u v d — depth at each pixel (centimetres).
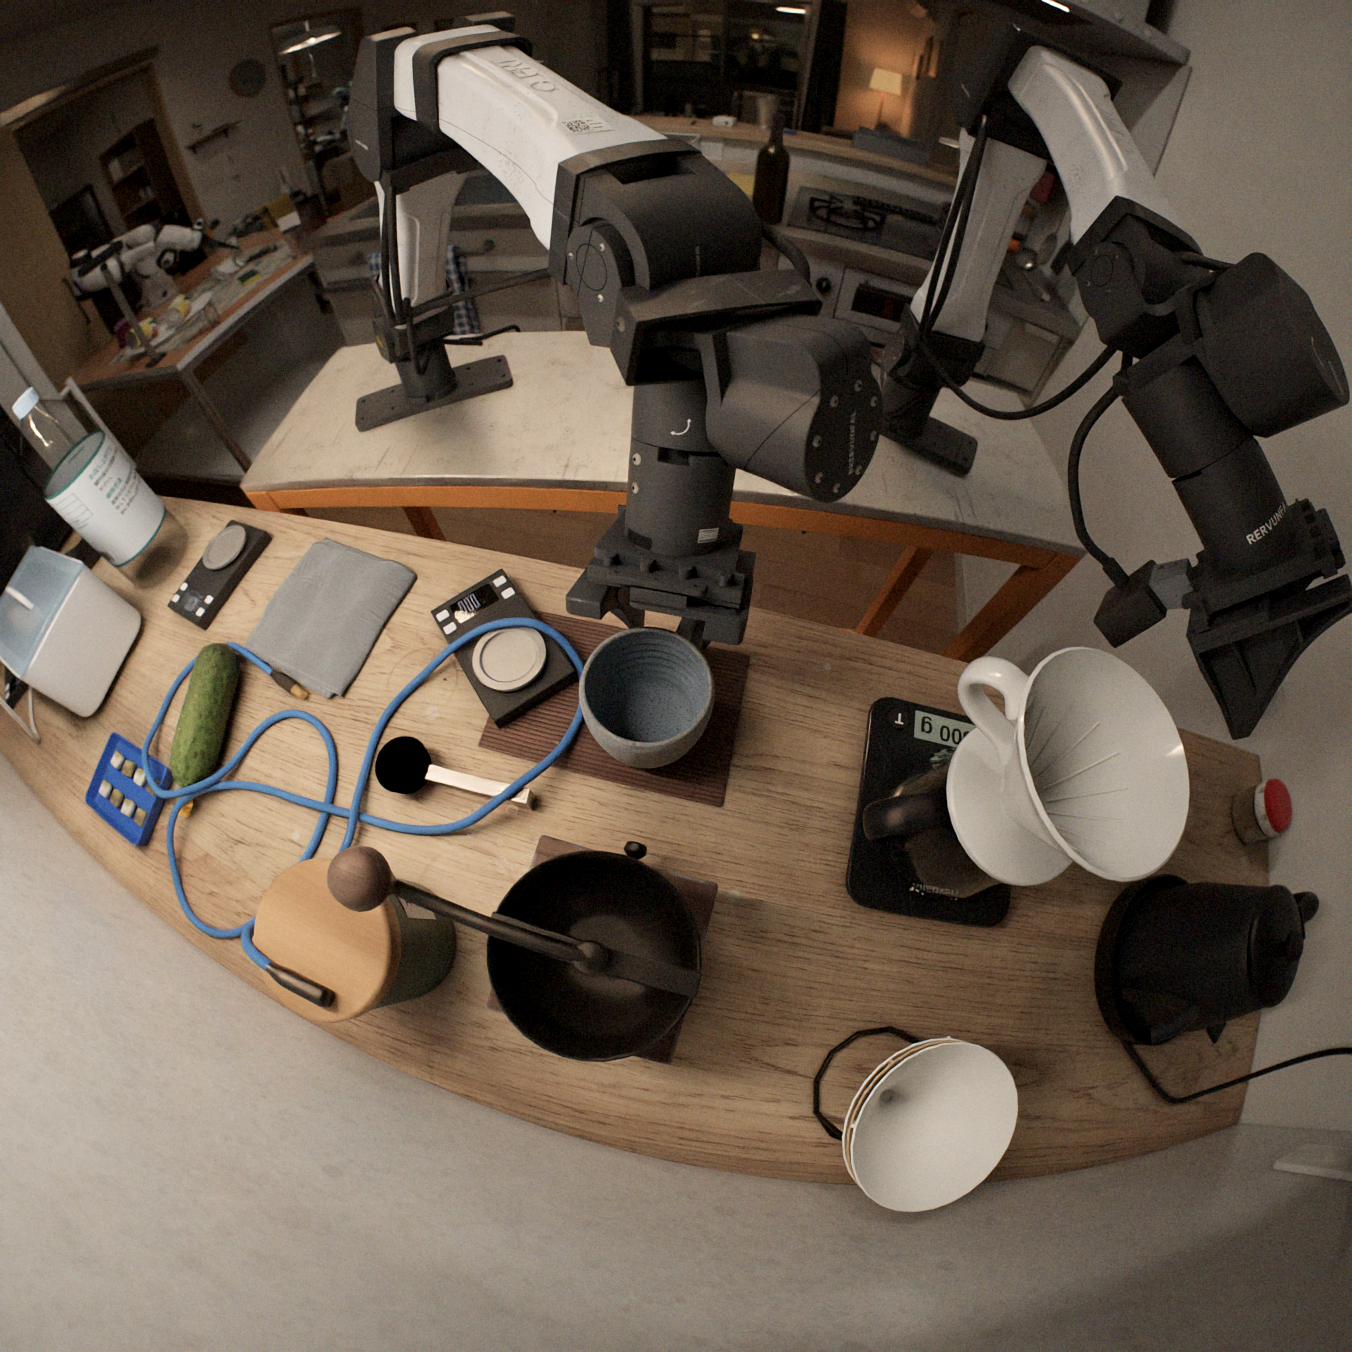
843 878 36.6
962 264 34.2
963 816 26.3
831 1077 30.0
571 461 51.6
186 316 114.9
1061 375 100.8
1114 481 79.8
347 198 290.8
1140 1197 15.5
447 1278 10.8
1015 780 21.6
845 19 240.2
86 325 122.7
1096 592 83.5
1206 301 12.0
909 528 51.4
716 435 21.2
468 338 62.0
